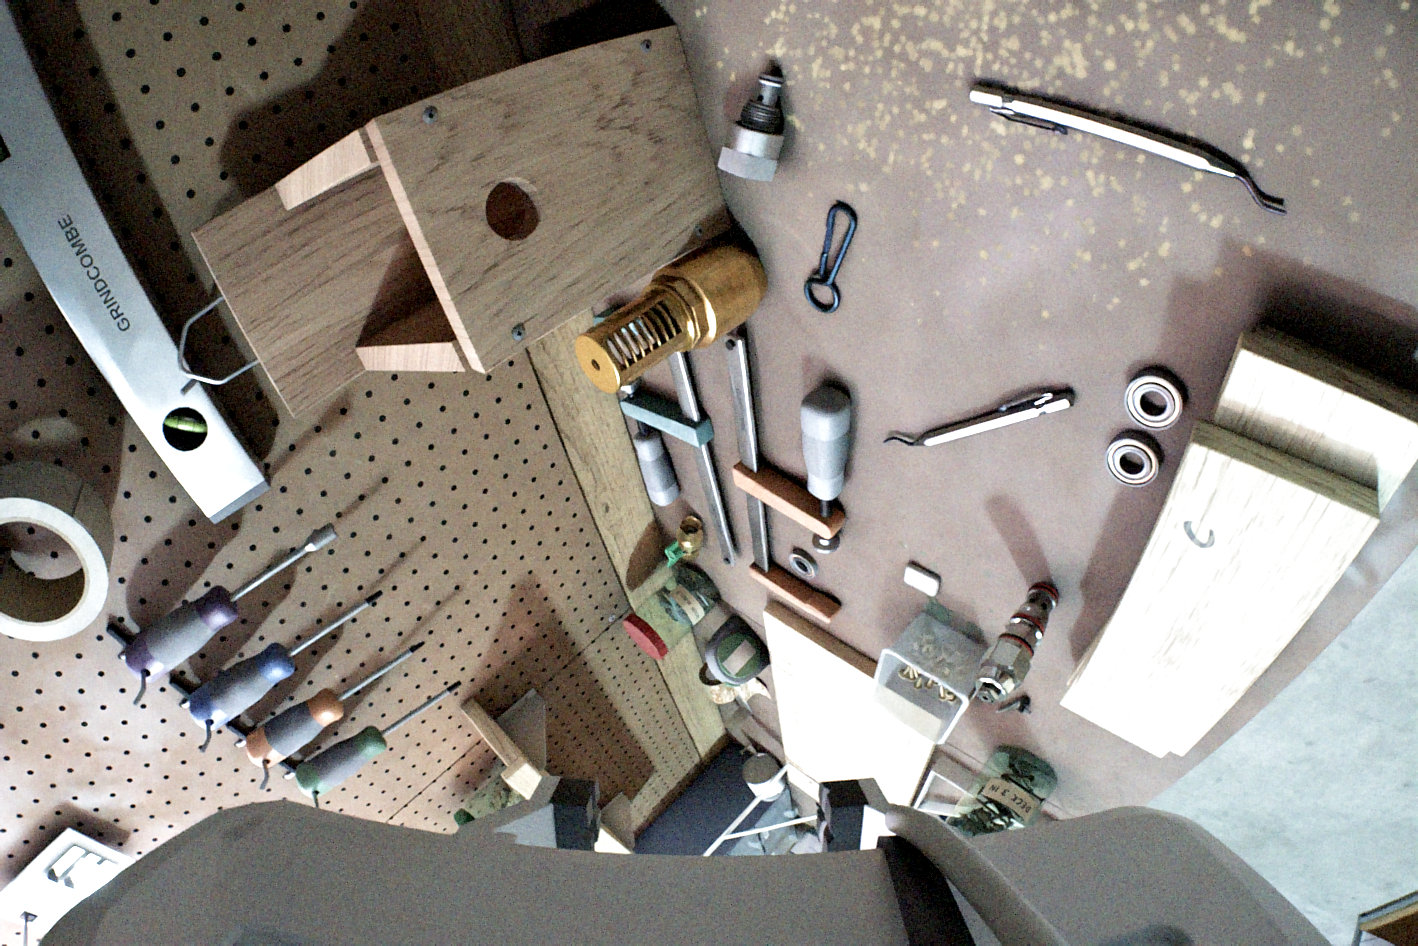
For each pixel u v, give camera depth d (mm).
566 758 843
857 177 312
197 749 406
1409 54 102
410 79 371
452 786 680
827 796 136
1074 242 247
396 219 365
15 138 182
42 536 274
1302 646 247
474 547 588
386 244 365
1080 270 253
